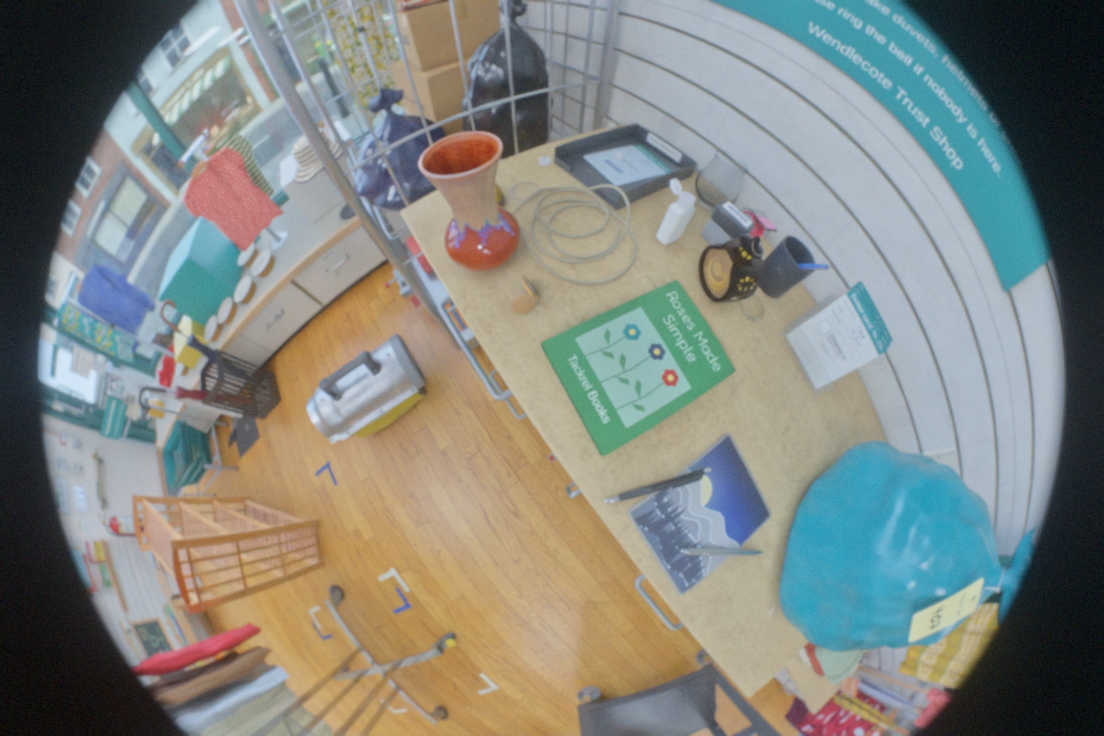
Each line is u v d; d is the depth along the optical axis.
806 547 0.251
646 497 0.327
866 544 0.160
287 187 0.806
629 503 0.328
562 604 1.051
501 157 0.598
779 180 0.343
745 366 0.375
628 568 1.099
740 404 0.361
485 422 1.260
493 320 0.385
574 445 0.346
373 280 1.446
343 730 0.283
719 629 0.274
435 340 1.354
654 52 0.324
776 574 0.293
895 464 0.182
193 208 0.449
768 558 0.301
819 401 0.363
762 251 0.295
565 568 1.099
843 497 0.233
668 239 0.409
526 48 0.358
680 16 0.215
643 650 0.972
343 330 1.366
